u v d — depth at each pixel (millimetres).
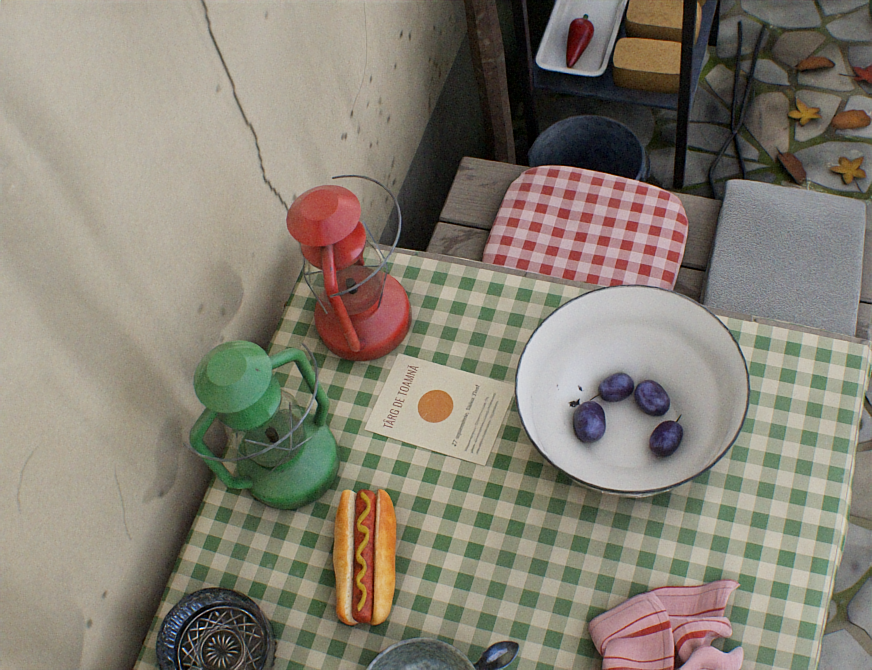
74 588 1055
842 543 1101
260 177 1281
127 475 1120
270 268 1362
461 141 2051
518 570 1122
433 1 1733
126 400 1090
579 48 2135
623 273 1594
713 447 1120
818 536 1095
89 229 966
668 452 1142
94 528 1074
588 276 1599
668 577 1097
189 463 1254
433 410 1228
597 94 2107
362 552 1108
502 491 1169
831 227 1553
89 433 1034
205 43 1090
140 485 1151
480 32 1635
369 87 1551
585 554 1121
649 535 1122
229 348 1023
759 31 2449
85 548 1063
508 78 2288
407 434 1217
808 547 1091
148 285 1087
